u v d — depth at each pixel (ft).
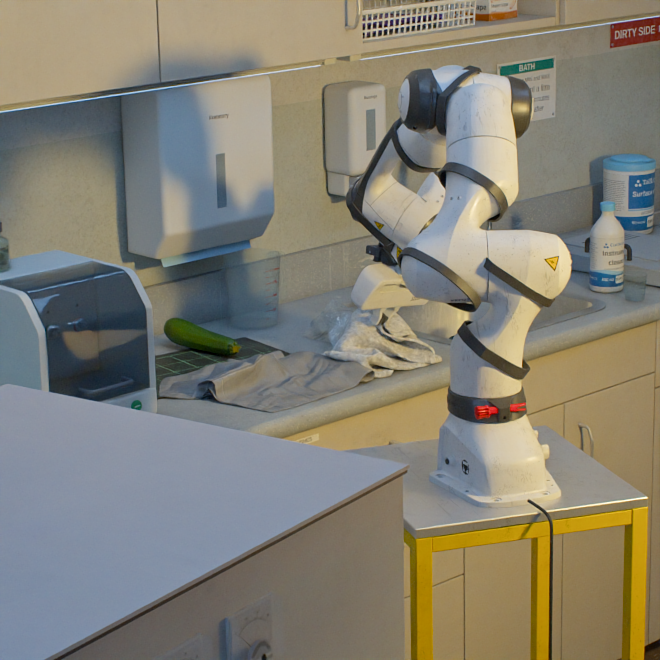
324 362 11.854
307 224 13.677
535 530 9.431
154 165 12.182
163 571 5.249
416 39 12.613
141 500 5.788
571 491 9.676
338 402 11.324
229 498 5.788
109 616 4.965
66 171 12.158
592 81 15.561
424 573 9.297
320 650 5.814
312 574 5.721
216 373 11.659
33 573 5.255
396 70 14.008
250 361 11.725
